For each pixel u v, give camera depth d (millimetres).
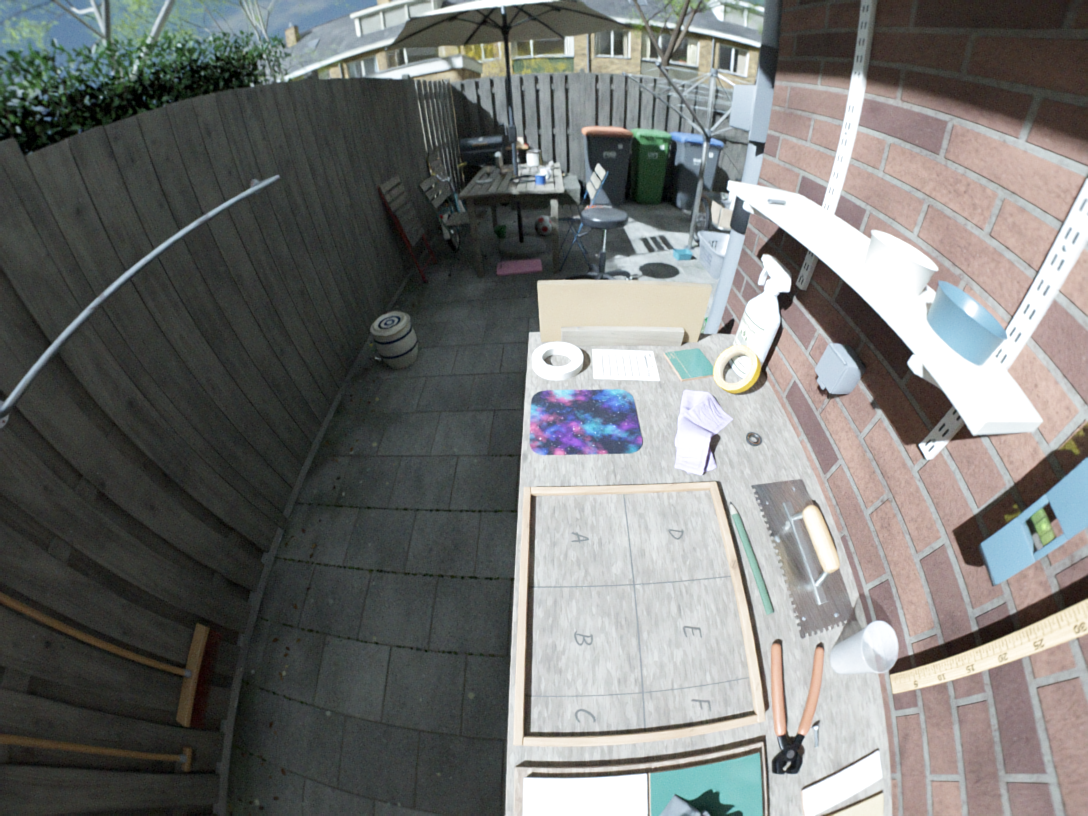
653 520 553
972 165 164
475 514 1537
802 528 529
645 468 631
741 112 634
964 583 241
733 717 355
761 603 461
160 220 700
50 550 375
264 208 1223
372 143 2073
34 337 340
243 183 1050
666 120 3893
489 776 882
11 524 267
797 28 331
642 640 437
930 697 237
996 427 156
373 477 1677
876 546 421
